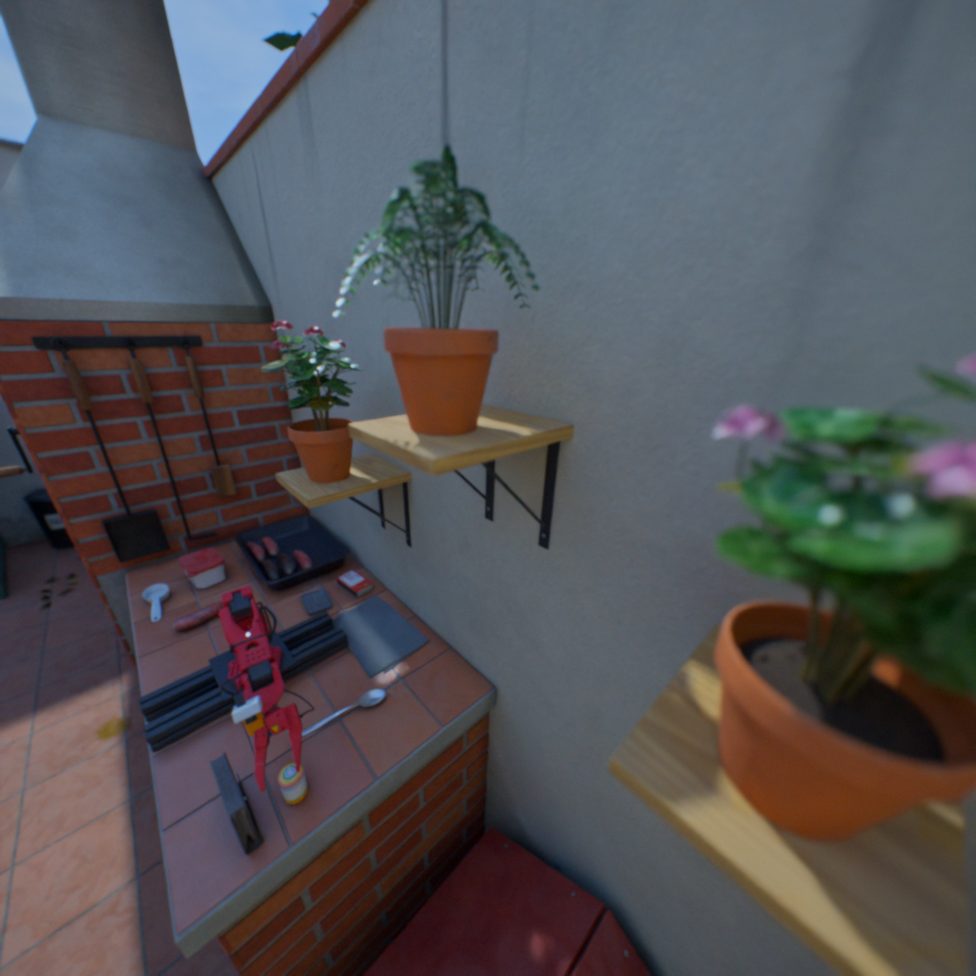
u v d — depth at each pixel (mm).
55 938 1120
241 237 1373
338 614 1116
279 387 1426
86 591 2536
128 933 1132
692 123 368
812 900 246
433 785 893
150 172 1319
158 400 1209
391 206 385
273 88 899
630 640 586
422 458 418
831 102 302
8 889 1214
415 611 1136
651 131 394
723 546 246
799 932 242
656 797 300
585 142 443
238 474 1428
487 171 550
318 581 1263
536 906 796
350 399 1076
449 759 907
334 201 864
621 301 461
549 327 544
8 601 2436
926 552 163
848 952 226
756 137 338
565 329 526
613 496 541
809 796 249
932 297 291
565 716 751
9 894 1204
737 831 279
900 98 278
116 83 1290
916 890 251
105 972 1064
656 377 455
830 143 308
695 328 412
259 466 1467
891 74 278
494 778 1049
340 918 816
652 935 735
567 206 478
